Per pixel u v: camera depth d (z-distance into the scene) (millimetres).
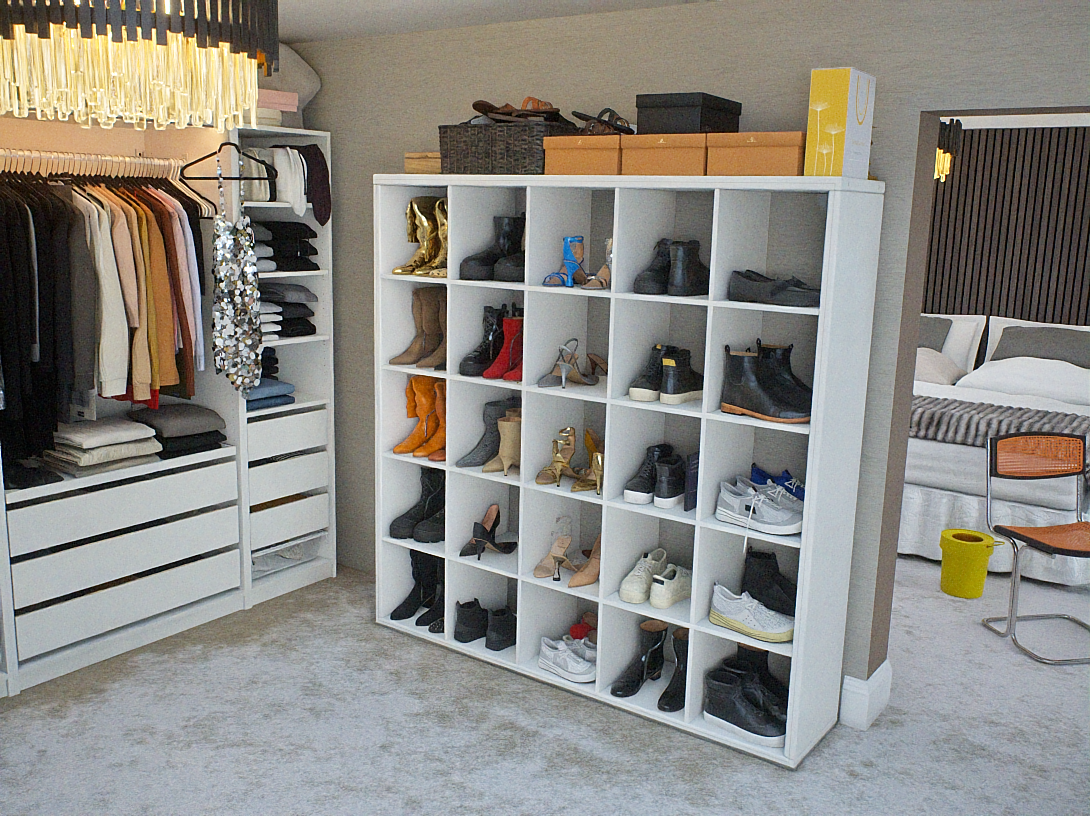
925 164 3187
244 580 4322
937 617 4440
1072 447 4358
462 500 3937
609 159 3270
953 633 4274
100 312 3734
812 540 3033
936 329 6639
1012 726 3502
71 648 3712
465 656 3930
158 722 3374
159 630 3995
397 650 3967
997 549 4905
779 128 3334
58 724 3344
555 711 3520
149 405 3965
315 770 3114
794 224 3351
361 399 4653
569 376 3612
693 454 3324
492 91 3981
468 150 3603
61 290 3501
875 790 3088
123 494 3783
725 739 3303
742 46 3367
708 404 3182
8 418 3441
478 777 3100
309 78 4429
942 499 5042
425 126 4203
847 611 3437
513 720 3450
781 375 3237
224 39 2357
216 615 4213
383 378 3993
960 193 6705
